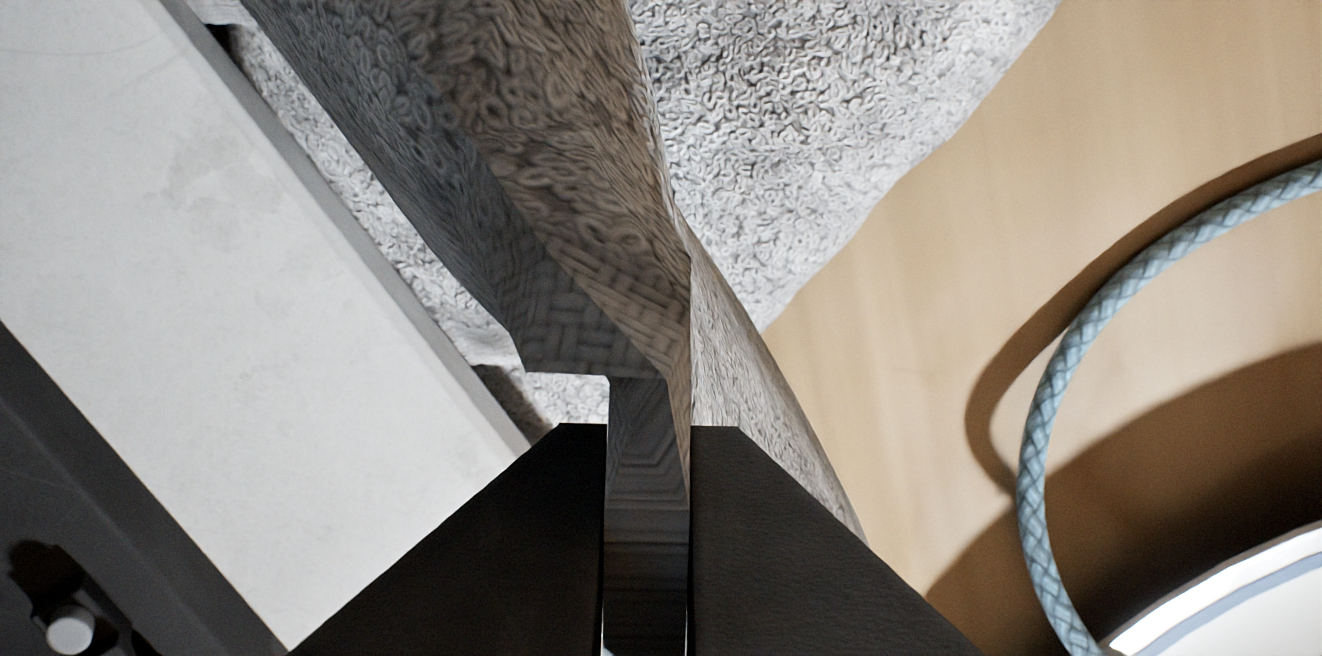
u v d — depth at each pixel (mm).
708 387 156
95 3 316
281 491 348
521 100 133
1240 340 388
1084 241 379
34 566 333
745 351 201
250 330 337
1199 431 395
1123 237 379
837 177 332
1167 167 375
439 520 352
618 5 143
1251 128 373
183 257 332
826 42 322
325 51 144
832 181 333
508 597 111
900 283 380
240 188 328
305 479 348
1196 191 377
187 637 340
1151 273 377
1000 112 369
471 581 113
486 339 347
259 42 325
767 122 328
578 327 120
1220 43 366
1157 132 372
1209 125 372
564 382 366
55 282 332
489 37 134
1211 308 385
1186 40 366
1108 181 375
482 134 131
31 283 332
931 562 402
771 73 325
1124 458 396
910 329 383
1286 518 403
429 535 118
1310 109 372
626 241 125
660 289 123
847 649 107
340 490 349
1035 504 382
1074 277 381
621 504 120
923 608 111
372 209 339
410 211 150
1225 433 395
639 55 145
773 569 115
